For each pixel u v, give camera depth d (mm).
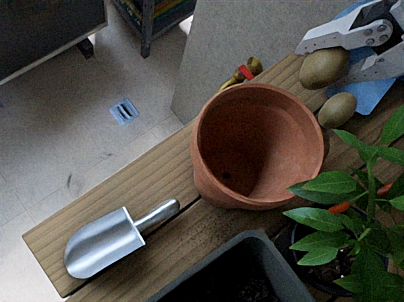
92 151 1362
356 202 272
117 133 1391
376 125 507
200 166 344
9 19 1115
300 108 371
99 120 1401
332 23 354
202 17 931
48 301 1198
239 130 437
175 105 1381
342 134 271
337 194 273
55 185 1313
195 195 460
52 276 418
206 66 1042
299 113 376
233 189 459
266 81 516
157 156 471
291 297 350
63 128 1380
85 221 439
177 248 439
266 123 410
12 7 1084
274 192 384
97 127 1392
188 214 452
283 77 519
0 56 1210
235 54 902
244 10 795
